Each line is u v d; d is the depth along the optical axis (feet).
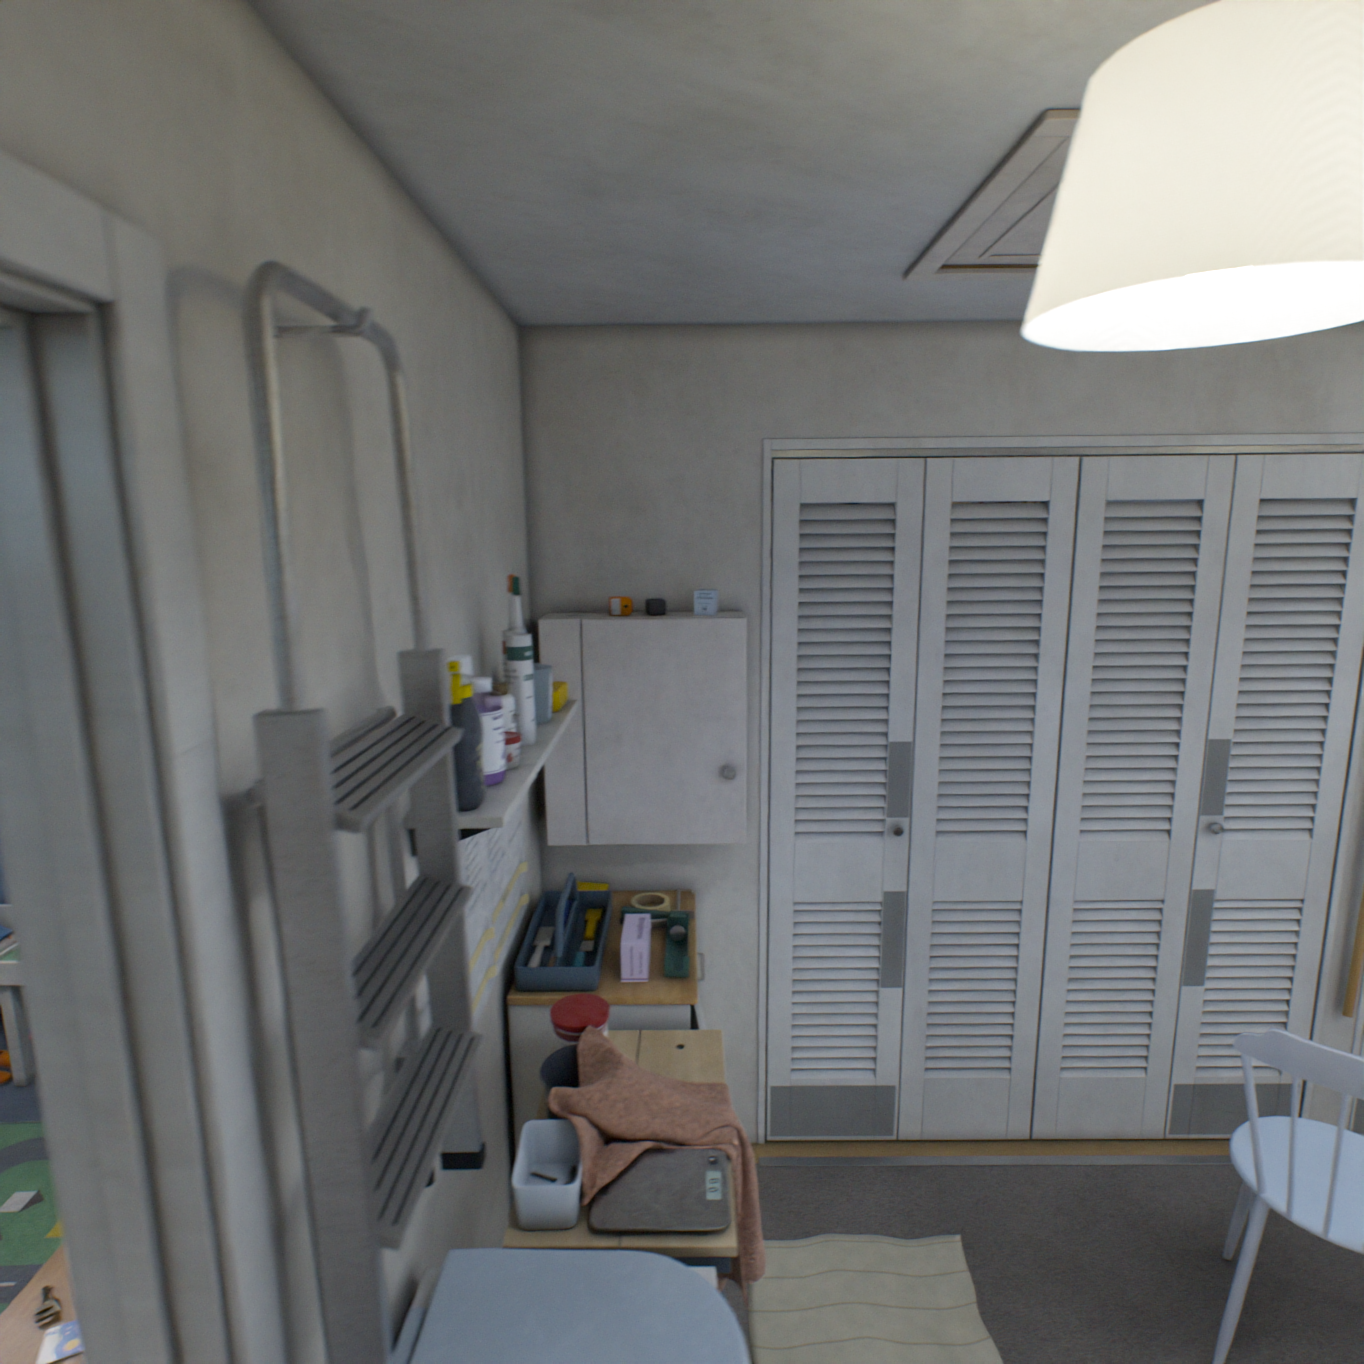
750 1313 6.574
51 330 1.975
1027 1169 8.021
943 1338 6.359
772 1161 8.138
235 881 2.578
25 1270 7.000
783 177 4.067
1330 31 1.887
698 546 7.338
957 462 7.200
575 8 2.730
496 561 6.135
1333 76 1.884
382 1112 3.413
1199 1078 8.243
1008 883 7.887
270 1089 2.782
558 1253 4.086
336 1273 2.703
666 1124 4.871
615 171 3.981
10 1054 9.281
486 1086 5.711
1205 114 1.969
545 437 7.179
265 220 2.795
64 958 2.264
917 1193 7.745
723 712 7.027
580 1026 5.365
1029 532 7.365
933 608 7.425
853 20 2.808
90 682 2.126
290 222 2.972
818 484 7.239
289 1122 2.912
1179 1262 6.998
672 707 7.021
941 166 3.959
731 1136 4.926
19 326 1.942
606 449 7.194
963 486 7.235
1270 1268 6.934
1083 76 3.173
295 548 2.990
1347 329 6.990
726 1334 3.674
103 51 2.021
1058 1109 8.312
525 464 7.220
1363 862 7.831
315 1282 3.102
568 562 7.369
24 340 1.957
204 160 2.442
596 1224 4.285
